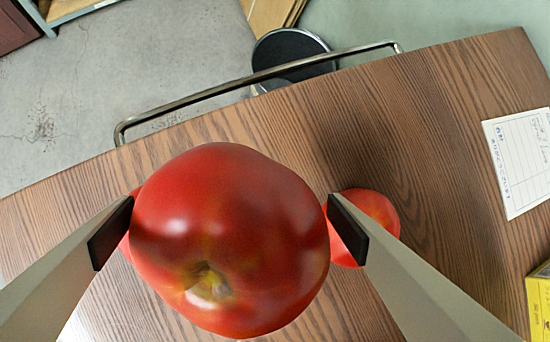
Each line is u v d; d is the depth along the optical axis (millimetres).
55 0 1031
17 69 1063
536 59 352
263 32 1181
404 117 284
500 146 299
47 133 1046
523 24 362
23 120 1034
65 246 56
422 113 289
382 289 63
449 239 269
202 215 68
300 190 83
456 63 313
